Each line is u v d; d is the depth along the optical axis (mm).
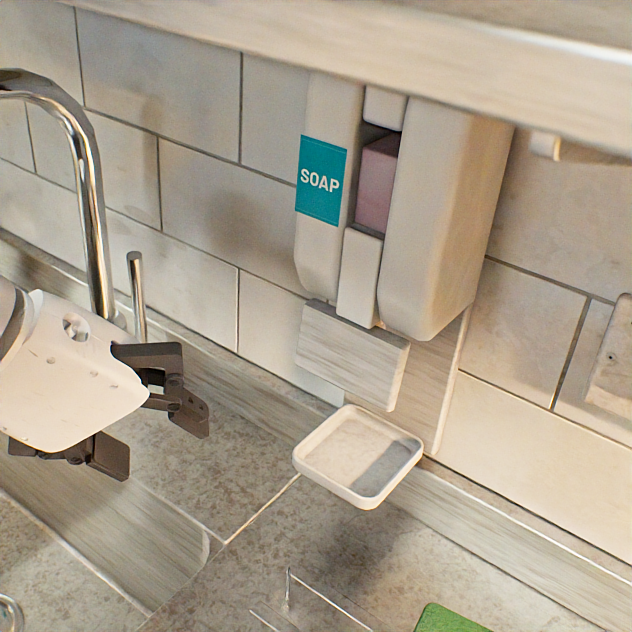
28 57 712
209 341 725
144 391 479
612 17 177
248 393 697
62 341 435
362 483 552
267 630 530
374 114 397
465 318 511
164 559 679
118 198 719
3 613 740
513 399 529
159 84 615
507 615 554
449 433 581
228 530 603
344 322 470
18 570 784
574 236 448
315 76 407
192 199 652
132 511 678
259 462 671
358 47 184
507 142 421
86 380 453
